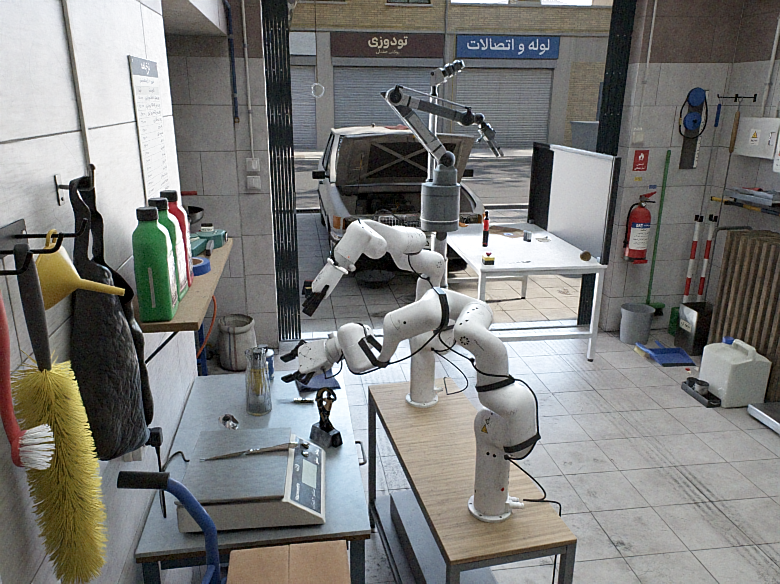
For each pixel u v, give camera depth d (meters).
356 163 6.313
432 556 2.161
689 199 4.674
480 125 4.471
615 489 2.947
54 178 0.979
